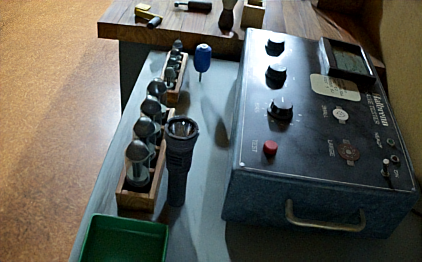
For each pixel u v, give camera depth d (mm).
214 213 528
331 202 458
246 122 504
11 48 2309
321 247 503
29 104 1907
